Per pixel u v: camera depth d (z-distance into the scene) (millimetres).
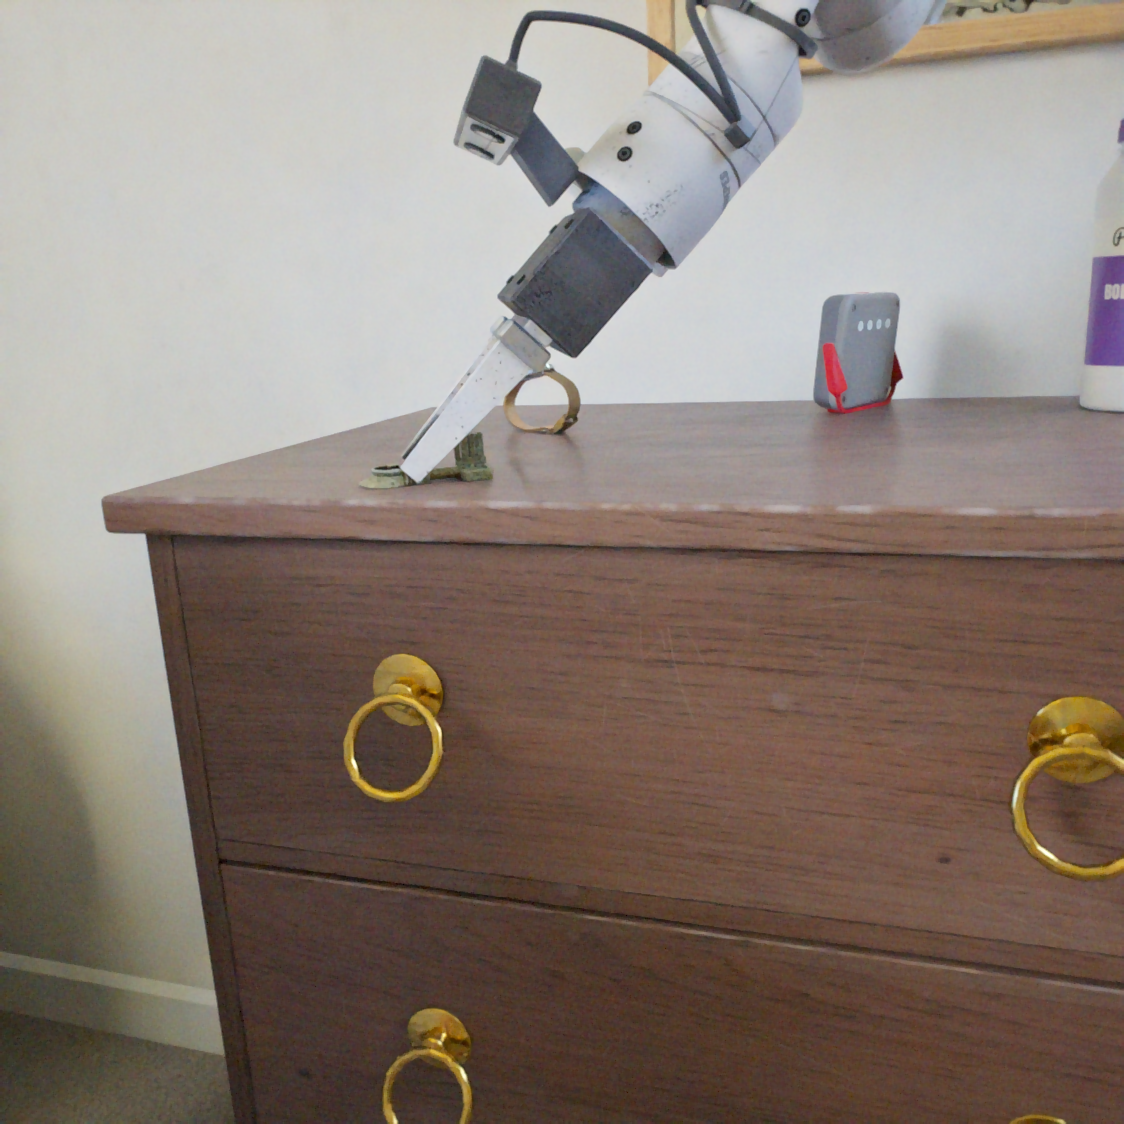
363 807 580
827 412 777
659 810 524
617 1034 568
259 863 618
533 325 506
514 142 482
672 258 557
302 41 946
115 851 1282
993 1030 500
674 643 499
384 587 540
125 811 1259
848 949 516
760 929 528
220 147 997
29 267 1099
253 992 643
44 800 1296
